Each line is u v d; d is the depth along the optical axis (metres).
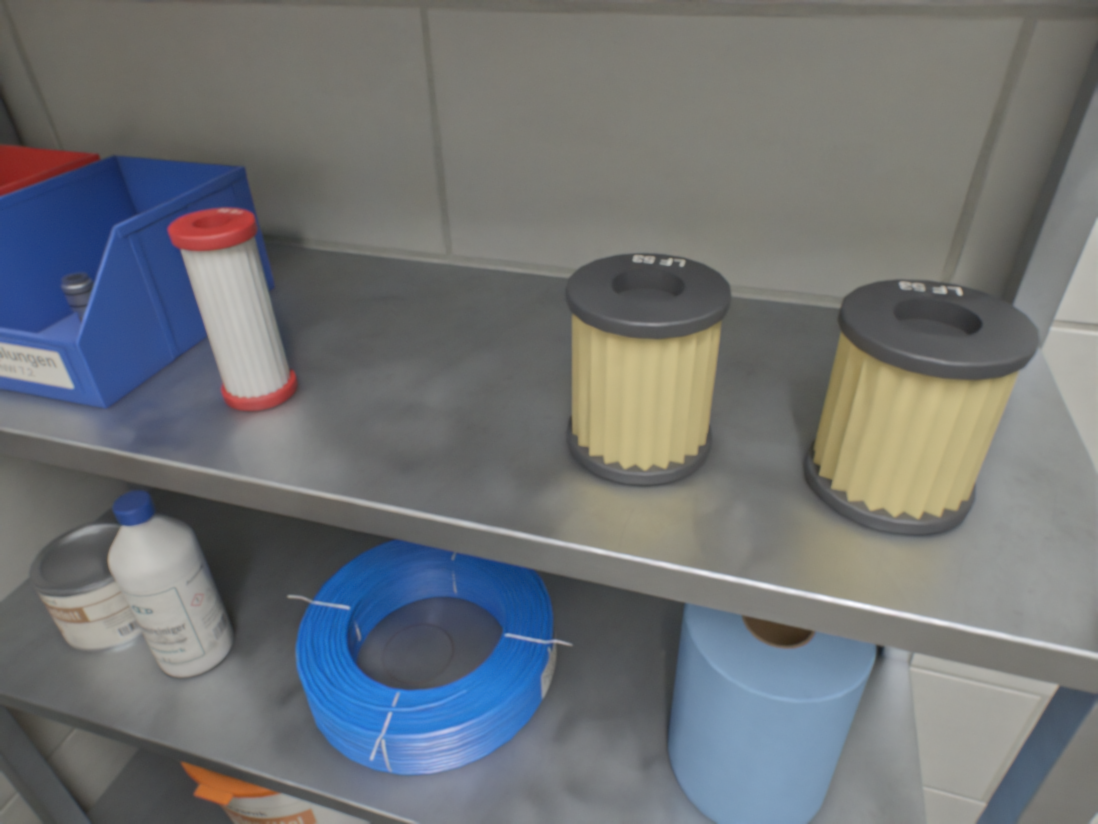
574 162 0.723
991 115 0.601
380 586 0.936
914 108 0.614
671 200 0.715
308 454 0.539
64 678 0.901
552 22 0.659
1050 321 0.631
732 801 0.712
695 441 0.506
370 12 0.702
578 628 0.945
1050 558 0.443
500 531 0.471
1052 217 0.588
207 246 0.507
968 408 0.416
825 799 0.764
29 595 1.010
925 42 0.587
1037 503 0.482
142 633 0.949
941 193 0.643
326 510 0.511
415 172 0.780
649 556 0.450
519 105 0.708
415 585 0.970
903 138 0.628
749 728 0.643
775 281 0.729
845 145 0.644
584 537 0.464
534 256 0.792
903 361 0.402
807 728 0.629
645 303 0.453
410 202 0.801
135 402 0.599
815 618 0.431
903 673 0.884
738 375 0.616
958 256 0.668
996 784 1.038
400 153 0.773
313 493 0.506
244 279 0.535
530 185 0.749
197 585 0.848
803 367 0.624
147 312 0.616
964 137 0.615
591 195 0.736
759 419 0.564
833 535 0.462
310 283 0.778
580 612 0.966
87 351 0.567
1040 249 0.603
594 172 0.722
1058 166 0.580
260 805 1.000
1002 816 0.495
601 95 0.681
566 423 0.564
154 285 0.618
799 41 0.611
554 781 0.784
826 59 0.613
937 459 0.431
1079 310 0.662
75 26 0.804
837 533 0.463
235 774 0.815
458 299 0.741
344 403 0.592
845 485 0.477
